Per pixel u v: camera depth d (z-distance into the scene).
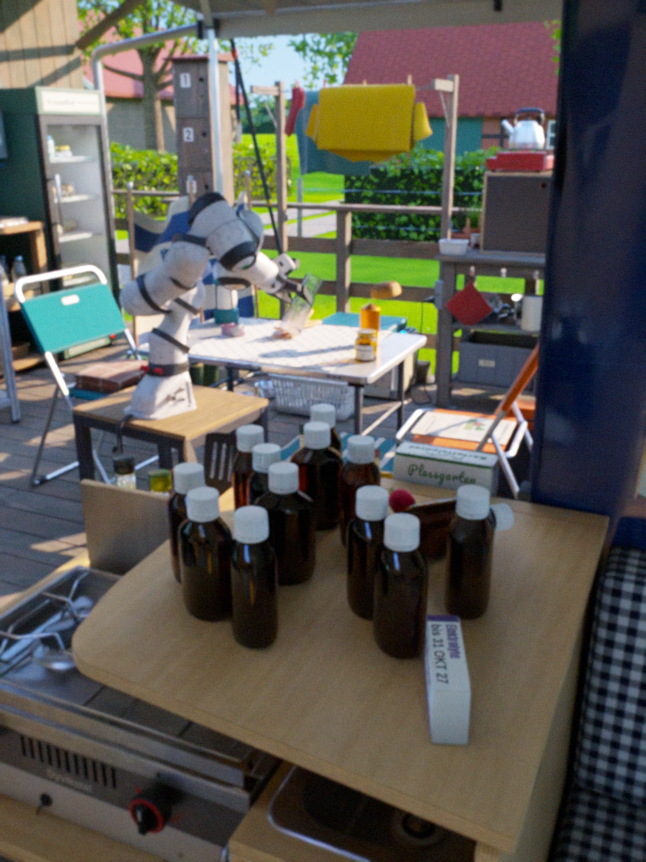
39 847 0.868
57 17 5.772
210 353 2.867
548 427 0.966
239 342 3.013
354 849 0.711
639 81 0.778
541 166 4.044
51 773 0.873
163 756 0.789
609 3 0.763
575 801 0.963
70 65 5.941
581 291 0.887
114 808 0.857
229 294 3.260
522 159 4.070
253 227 2.245
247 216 2.257
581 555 0.871
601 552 0.977
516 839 0.530
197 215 2.180
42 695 0.882
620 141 0.810
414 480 1.055
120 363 3.412
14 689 0.937
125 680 0.679
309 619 0.760
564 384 0.936
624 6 0.757
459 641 0.646
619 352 0.895
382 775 0.577
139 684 0.673
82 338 3.354
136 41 5.921
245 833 0.731
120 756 0.815
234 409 2.493
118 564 1.153
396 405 3.087
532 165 4.060
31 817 0.905
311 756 0.596
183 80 4.854
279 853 0.711
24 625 1.057
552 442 0.970
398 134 4.297
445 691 0.590
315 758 0.595
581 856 0.888
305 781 0.786
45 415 4.425
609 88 0.793
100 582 1.137
